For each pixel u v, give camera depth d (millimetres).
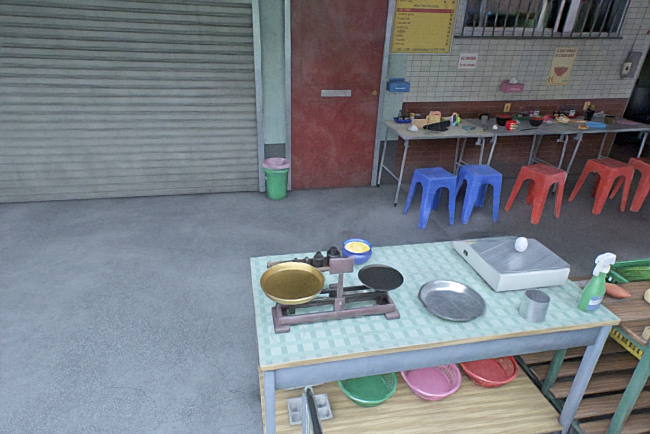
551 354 2195
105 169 3954
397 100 4276
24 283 2819
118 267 3015
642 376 1533
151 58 3622
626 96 4842
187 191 4202
